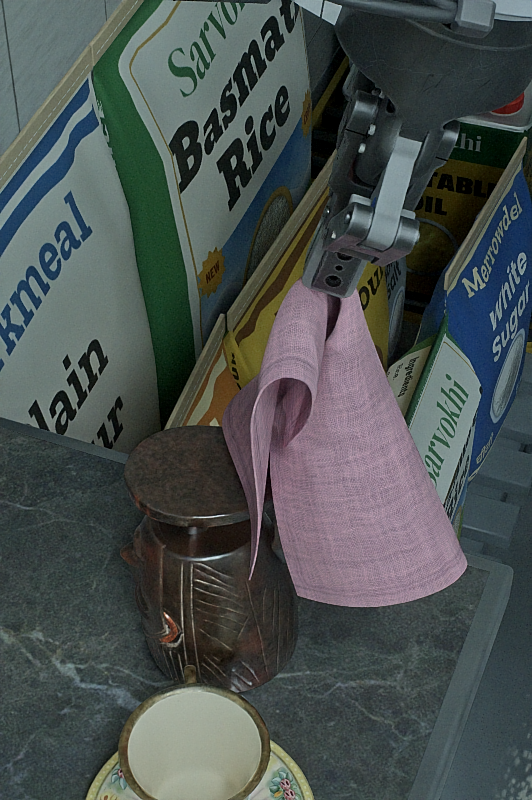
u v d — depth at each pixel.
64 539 0.940
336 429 0.710
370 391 0.706
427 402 1.595
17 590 0.915
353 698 0.867
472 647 0.893
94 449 0.990
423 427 1.579
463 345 1.745
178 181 1.578
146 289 1.641
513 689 1.933
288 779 0.814
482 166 2.031
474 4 0.516
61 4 1.618
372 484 0.722
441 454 1.585
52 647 0.890
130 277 1.516
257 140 1.727
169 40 1.543
